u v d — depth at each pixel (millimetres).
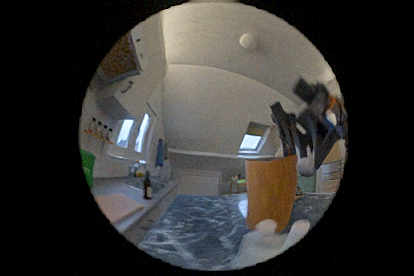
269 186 198
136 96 395
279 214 141
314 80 649
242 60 922
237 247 96
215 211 351
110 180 272
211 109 1517
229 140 1934
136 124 798
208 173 2456
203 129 1726
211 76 1193
